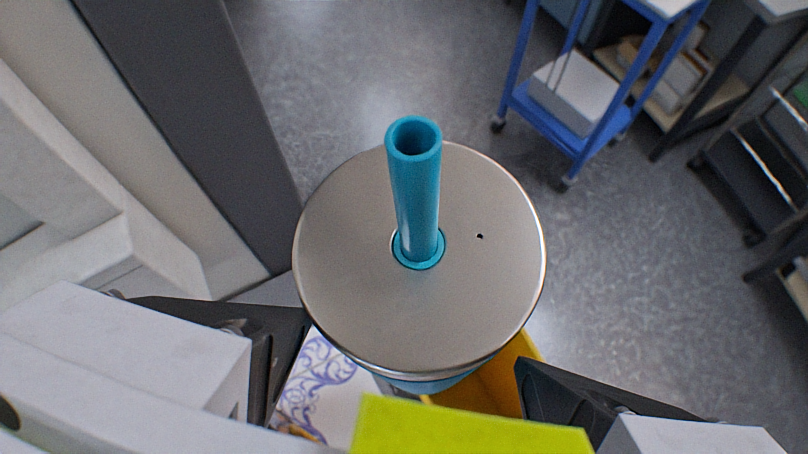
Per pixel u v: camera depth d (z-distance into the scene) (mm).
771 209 1400
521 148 1606
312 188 1508
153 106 193
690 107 1303
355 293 112
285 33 1858
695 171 1573
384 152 127
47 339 51
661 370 1268
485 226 118
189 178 258
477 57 1808
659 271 1413
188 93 199
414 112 1661
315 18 1905
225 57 193
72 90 161
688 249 1453
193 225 301
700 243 1465
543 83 1335
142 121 201
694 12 994
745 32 976
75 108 169
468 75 1758
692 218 1509
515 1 2009
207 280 379
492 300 110
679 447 64
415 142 78
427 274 113
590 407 84
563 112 1349
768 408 1204
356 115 1648
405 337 107
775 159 1509
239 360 64
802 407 1199
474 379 1252
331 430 370
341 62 1774
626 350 1296
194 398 52
